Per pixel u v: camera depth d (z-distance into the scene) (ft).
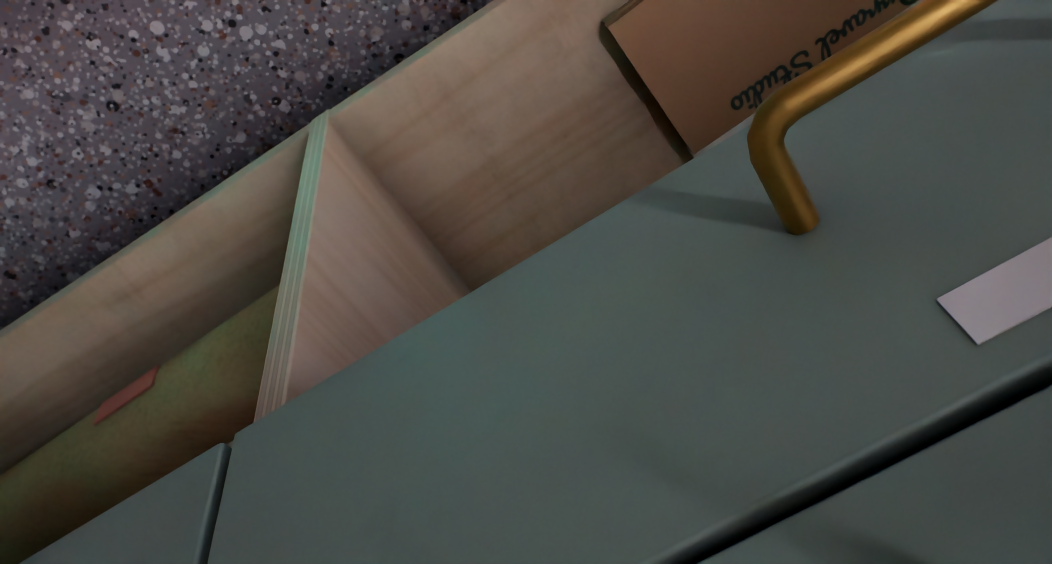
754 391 0.699
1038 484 0.529
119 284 2.232
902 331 0.663
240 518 0.965
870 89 0.899
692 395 0.732
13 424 2.417
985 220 0.695
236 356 2.076
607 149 2.215
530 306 0.953
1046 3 0.845
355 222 1.858
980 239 0.685
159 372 2.190
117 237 2.549
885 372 0.645
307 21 2.297
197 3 2.236
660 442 0.714
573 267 0.962
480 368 0.922
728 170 0.933
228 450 1.110
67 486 2.180
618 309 0.867
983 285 0.650
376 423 0.953
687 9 1.997
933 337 0.644
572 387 0.821
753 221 0.850
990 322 0.624
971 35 0.873
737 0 2.002
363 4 2.293
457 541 0.759
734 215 0.873
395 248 2.003
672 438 0.711
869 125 0.859
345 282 1.638
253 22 2.279
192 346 2.193
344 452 0.947
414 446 0.888
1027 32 0.830
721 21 2.023
